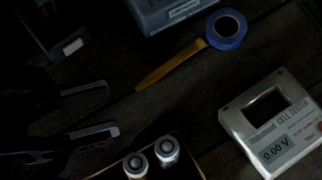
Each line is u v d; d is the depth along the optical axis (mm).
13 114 566
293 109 990
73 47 1059
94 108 1049
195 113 1034
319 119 982
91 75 1070
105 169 984
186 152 1003
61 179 563
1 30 1113
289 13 1086
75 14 1061
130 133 1030
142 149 990
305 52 1058
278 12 1088
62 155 555
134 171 940
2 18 1122
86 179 981
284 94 1003
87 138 559
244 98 1003
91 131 557
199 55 1069
